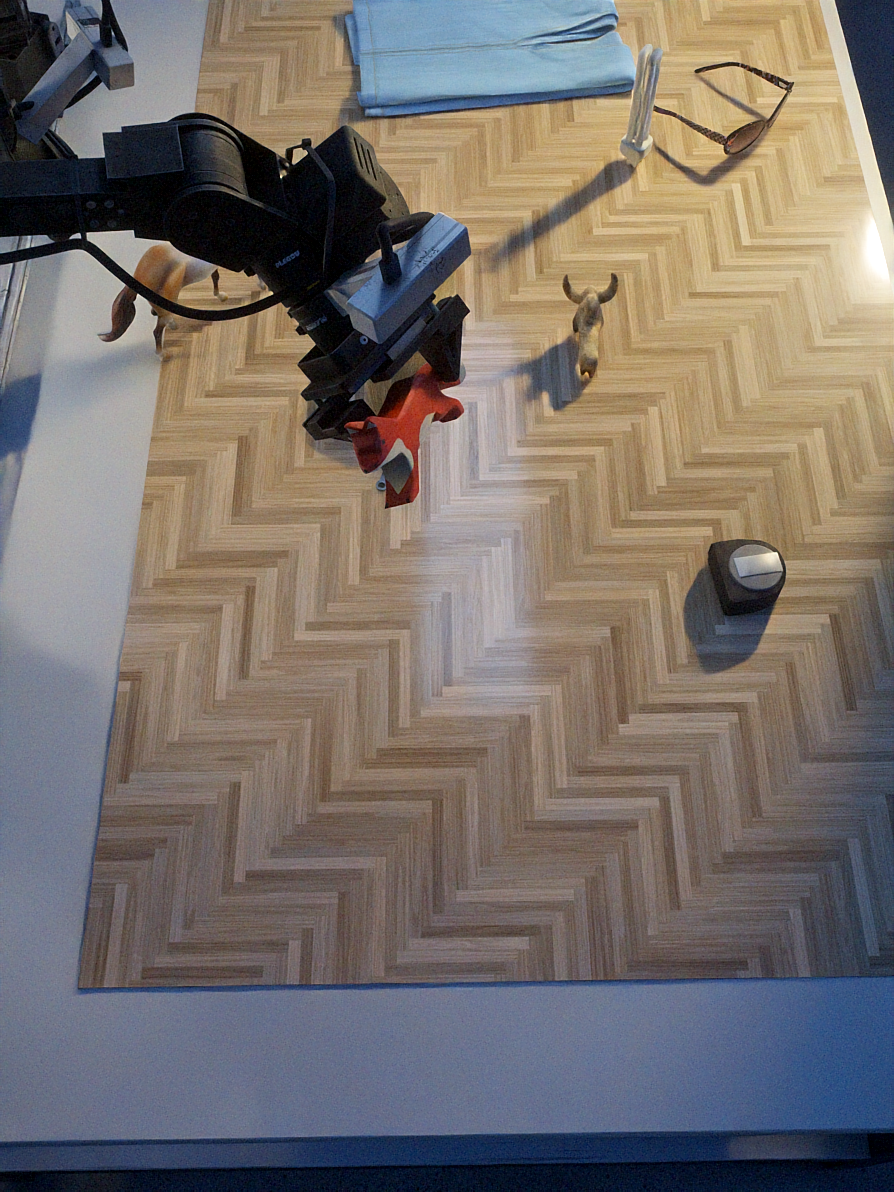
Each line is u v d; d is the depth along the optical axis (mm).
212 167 757
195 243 780
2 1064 1011
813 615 1212
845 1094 998
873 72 2727
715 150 1537
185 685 1177
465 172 1520
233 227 776
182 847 1099
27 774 1136
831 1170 1642
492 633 1204
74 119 1573
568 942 1056
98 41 1053
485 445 1315
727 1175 1639
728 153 1519
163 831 1106
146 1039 1021
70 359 1378
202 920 1067
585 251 1454
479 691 1173
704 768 1134
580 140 1547
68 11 1070
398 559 1246
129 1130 986
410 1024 1026
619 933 1060
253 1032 1023
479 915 1068
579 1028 1024
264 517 1271
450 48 1624
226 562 1245
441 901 1074
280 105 1581
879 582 1230
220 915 1069
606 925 1063
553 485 1290
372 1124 988
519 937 1059
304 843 1100
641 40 1642
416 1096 998
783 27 1654
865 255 1449
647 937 1058
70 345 1388
